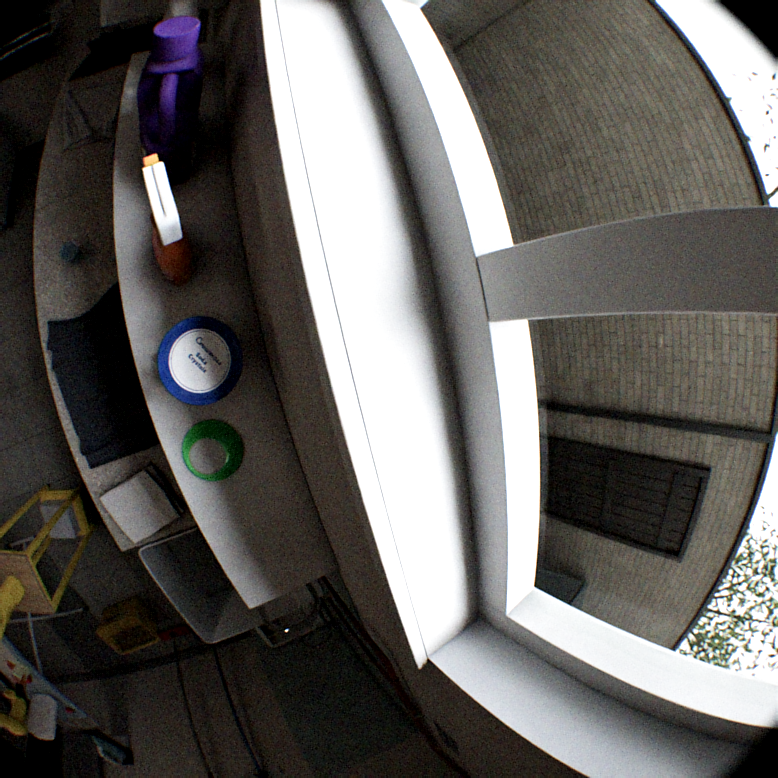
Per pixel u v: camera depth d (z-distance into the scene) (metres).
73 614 1.075
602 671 0.190
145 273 0.375
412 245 0.253
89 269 0.609
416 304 0.261
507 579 0.303
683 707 0.086
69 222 0.532
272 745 0.879
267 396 0.506
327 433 0.342
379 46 0.186
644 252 0.118
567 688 0.217
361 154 0.217
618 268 0.135
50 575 1.021
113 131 0.515
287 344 0.374
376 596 0.430
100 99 0.431
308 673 1.409
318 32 0.168
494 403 0.255
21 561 0.487
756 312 0.071
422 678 0.414
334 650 1.584
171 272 0.340
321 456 0.400
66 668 0.895
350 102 0.203
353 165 0.215
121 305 0.685
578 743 0.137
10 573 0.439
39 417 1.058
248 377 0.486
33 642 0.525
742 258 0.069
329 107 0.195
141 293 0.377
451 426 0.295
